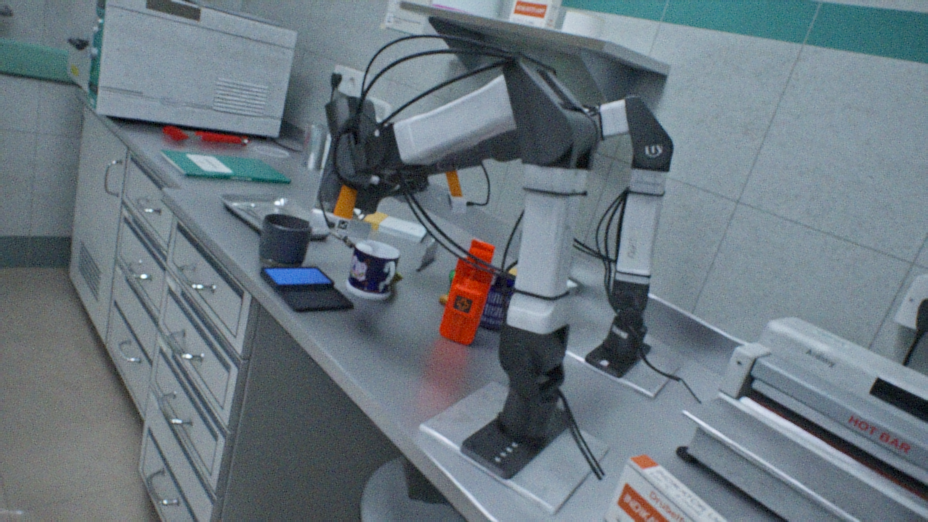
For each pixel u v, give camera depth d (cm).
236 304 117.6
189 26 195.6
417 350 96.7
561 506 69.8
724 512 77.1
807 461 80.4
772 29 115.6
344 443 143.2
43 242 270.1
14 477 163.4
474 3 149.8
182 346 138.6
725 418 86.2
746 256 119.4
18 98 244.4
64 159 262.8
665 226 131.6
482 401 85.4
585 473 75.6
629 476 66.6
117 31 183.7
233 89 211.9
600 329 124.8
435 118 79.4
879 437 78.7
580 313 133.4
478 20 138.4
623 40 138.7
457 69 178.4
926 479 76.2
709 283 124.7
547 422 76.5
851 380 87.1
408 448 74.8
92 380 209.5
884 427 78.4
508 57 68.9
